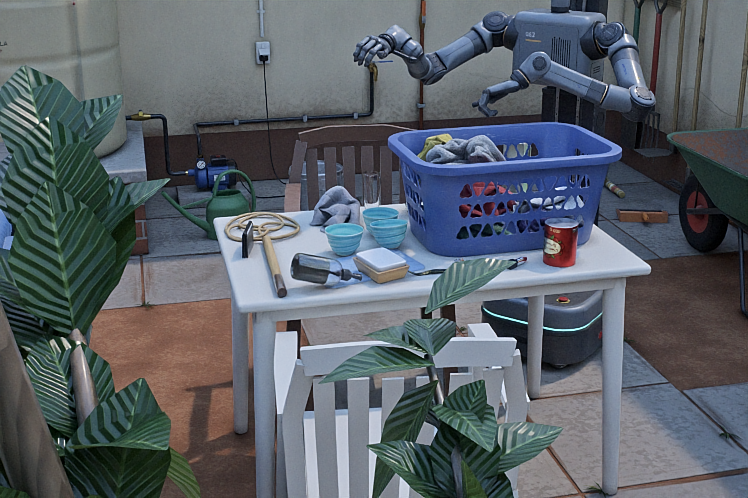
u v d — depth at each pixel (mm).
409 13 5962
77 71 4682
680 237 5107
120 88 5035
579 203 2950
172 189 5909
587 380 3668
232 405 3510
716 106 5341
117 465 383
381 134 3687
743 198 4095
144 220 4836
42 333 420
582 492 3003
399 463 596
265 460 2686
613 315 2802
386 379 1998
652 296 4402
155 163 5904
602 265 2732
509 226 3024
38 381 397
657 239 5080
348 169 3706
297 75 5930
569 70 3161
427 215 2776
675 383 3649
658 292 4444
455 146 2894
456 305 4311
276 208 5568
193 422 3401
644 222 5328
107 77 4865
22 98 465
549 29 3453
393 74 6061
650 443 3256
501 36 3577
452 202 2712
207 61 5785
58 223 419
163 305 4327
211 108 5878
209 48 5763
